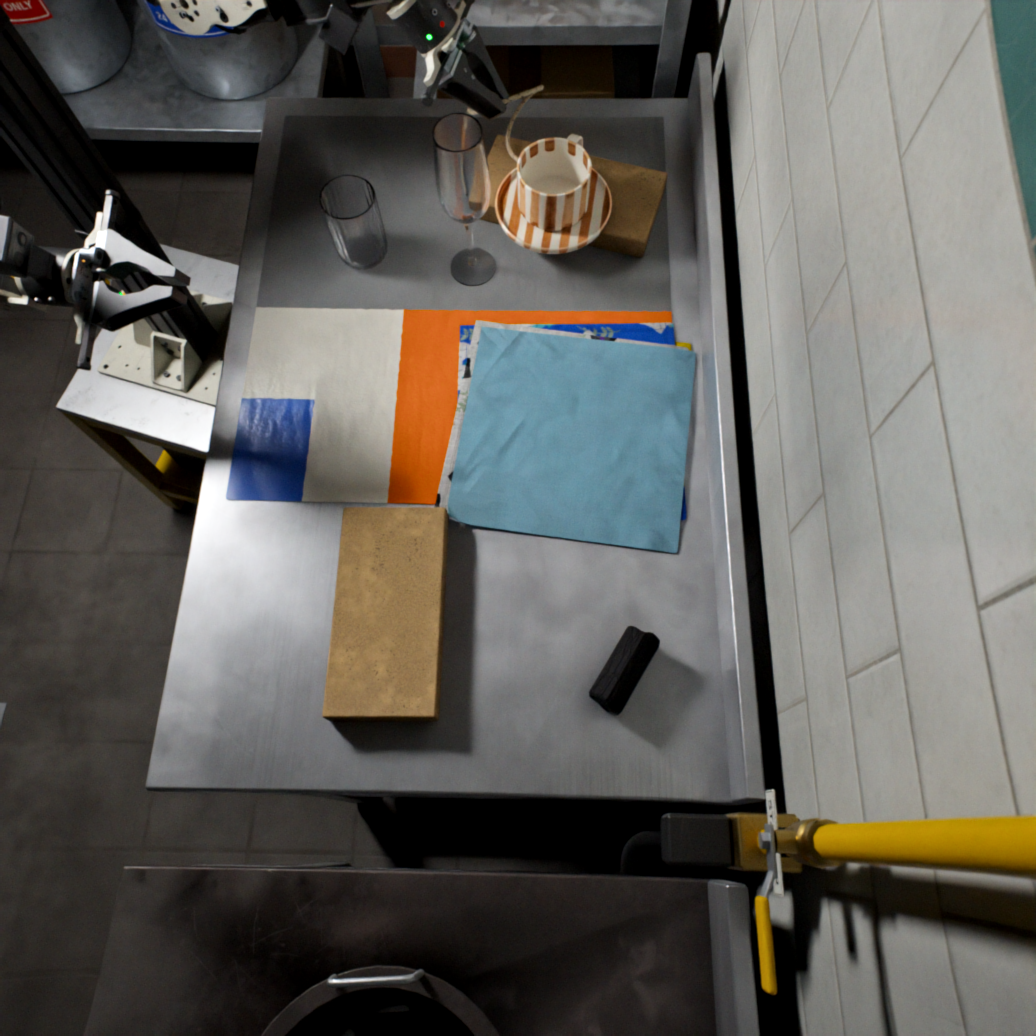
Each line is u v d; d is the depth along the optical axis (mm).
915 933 513
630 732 859
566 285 1060
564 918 825
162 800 1659
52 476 1922
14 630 1792
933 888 489
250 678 888
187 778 853
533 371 1011
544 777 845
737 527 863
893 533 546
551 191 1061
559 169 1058
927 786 496
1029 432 398
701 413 991
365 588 888
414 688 848
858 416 610
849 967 619
